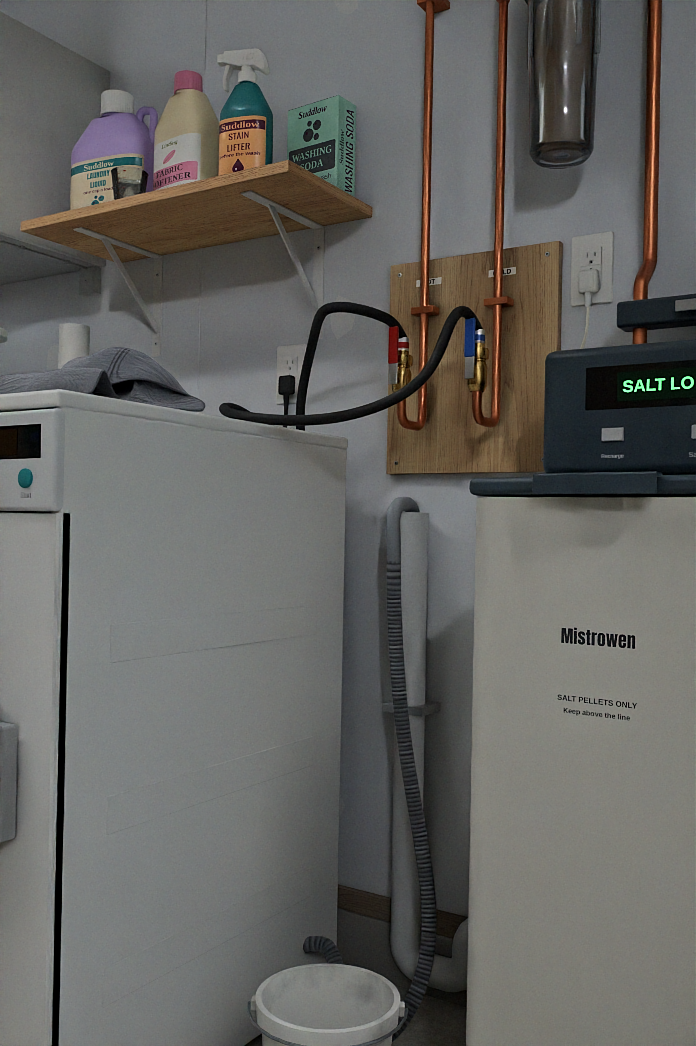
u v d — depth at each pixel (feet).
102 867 4.067
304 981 4.599
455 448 5.568
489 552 3.870
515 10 5.479
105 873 4.082
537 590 3.759
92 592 3.999
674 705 3.476
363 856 5.927
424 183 5.614
